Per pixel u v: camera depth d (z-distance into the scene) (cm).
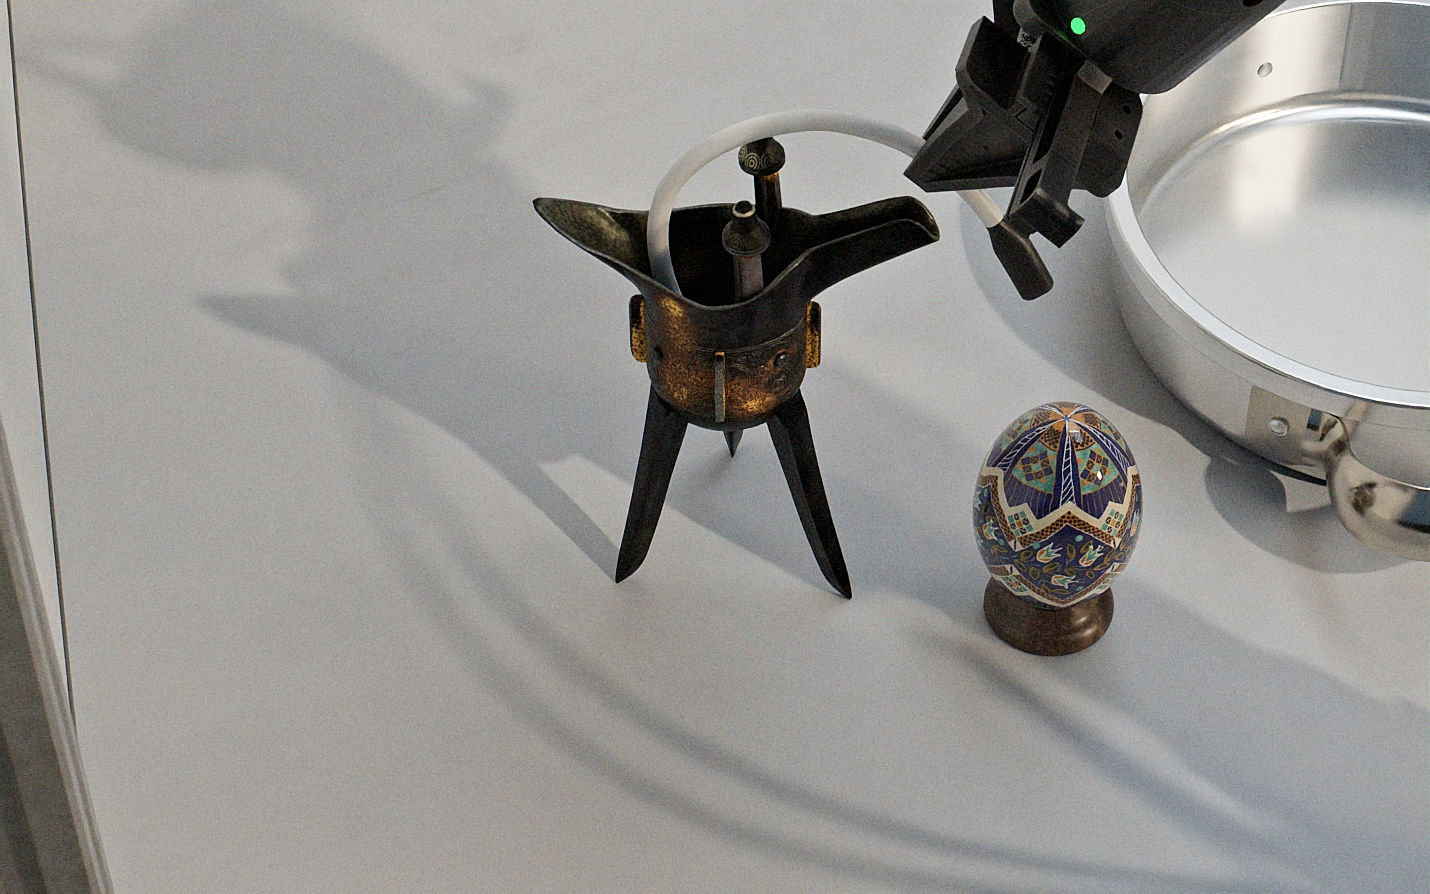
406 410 117.0
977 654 111.0
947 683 109.9
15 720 57.9
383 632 109.0
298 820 102.7
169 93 128.9
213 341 118.6
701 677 109.0
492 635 109.4
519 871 102.1
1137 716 109.6
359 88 130.3
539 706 107.3
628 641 109.9
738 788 105.6
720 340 103.7
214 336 118.9
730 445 115.1
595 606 110.9
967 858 104.4
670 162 128.8
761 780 105.9
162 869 100.6
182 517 112.0
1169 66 93.2
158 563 110.2
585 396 118.5
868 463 117.4
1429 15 132.0
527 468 115.5
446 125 129.1
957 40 136.4
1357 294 126.3
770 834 104.3
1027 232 90.0
